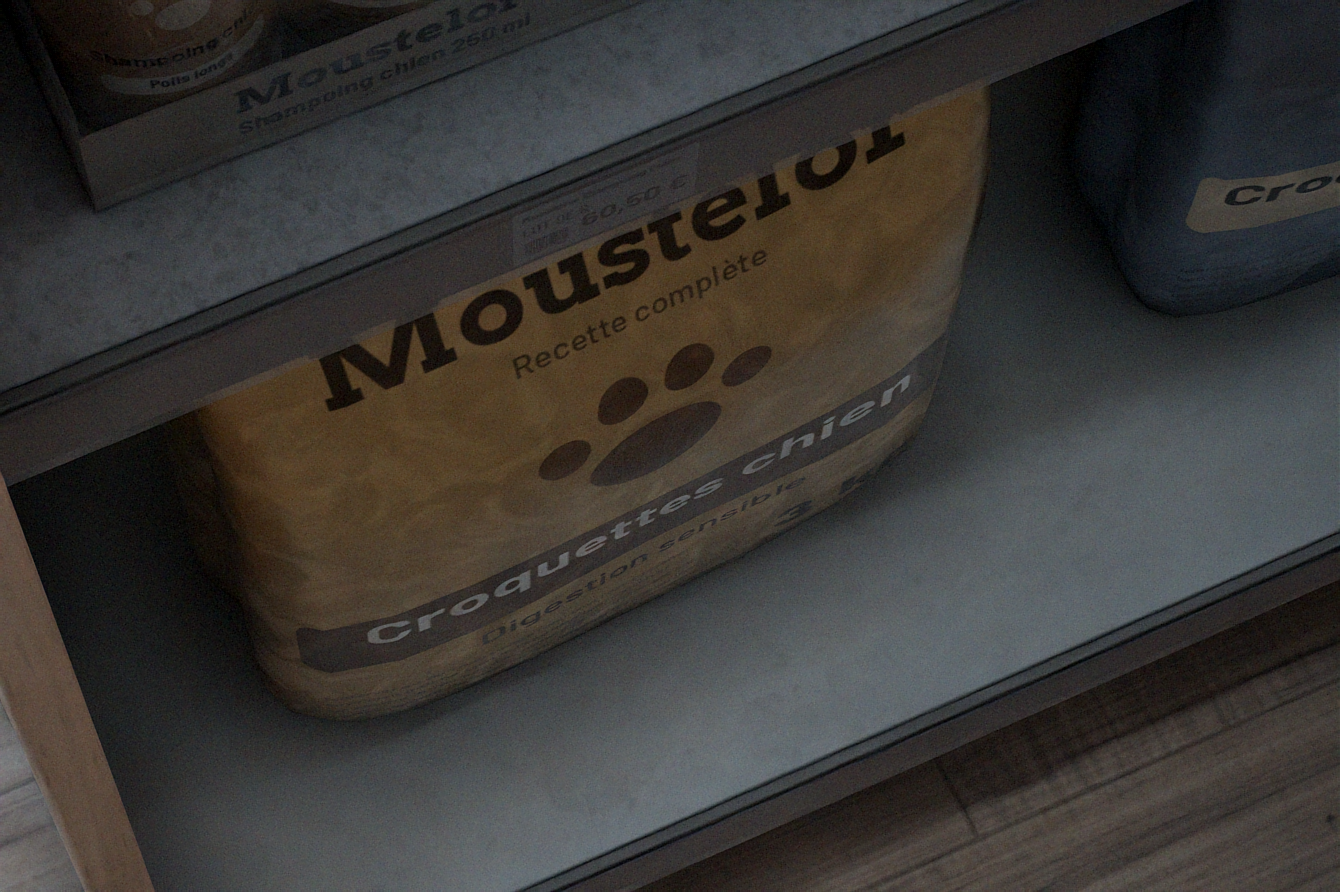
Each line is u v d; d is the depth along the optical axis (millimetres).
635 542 1146
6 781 1382
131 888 972
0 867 1368
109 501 1256
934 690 1221
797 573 1240
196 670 1229
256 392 976
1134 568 1238
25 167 845
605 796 1208
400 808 1208
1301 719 1383
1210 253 1211
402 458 1010
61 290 832
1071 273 1285
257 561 1060
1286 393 1264
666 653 1229
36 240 837
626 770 1212
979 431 1260
